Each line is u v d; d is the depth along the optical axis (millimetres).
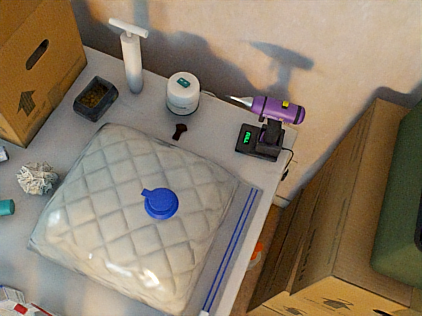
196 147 1057
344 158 1042
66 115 1066
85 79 1123
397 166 832
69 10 953
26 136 988
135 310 864
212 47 1122
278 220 1767
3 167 984
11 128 918
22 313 732
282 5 914
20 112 925
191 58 1199
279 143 1027
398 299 753
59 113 1066
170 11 1071
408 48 877
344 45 938
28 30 839
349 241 796
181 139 1064
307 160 1411
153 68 1319
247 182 1025
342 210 860
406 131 863
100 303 864
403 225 693
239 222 969
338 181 1001
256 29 1004
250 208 988
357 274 768
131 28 905
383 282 765
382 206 825
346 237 799
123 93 1113
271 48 1037
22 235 914
